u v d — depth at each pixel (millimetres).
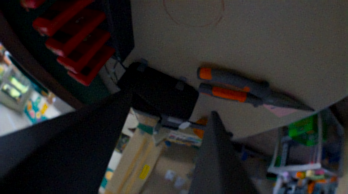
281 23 98
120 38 190
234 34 144
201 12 140
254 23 118
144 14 177
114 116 55
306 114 171
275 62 141
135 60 296
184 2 138
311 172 548
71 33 125
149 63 282
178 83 278
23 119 2914
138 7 169
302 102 159
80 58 153
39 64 164
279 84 164
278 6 86
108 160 57
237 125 344
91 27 138
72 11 98
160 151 1690
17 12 104
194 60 217
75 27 129
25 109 3172
